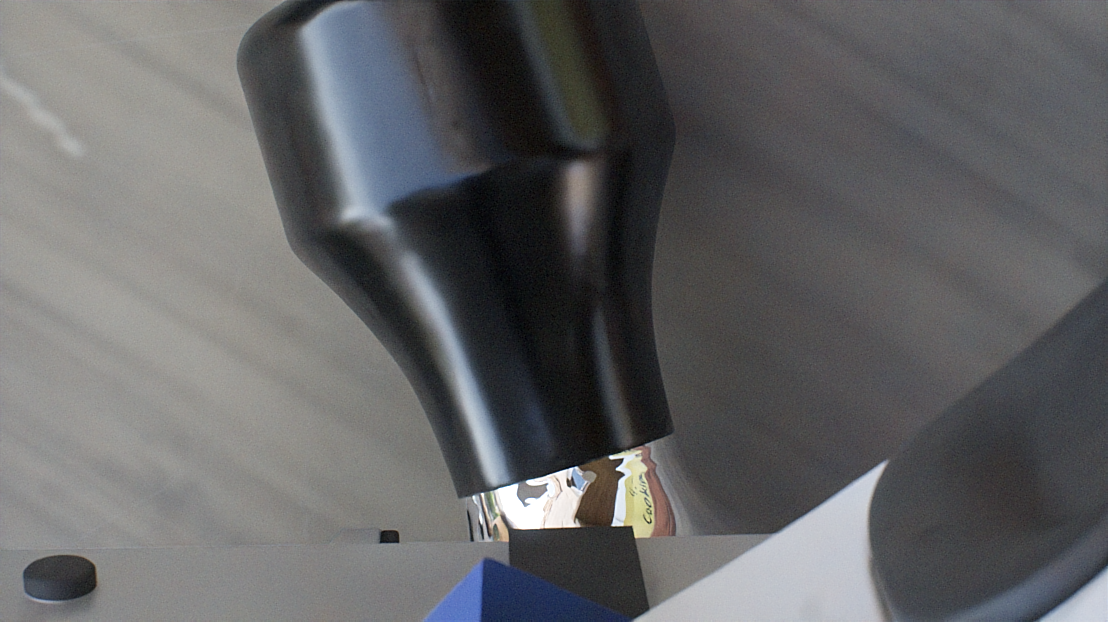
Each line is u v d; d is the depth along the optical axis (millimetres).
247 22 287
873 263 281
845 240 281
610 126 245
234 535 296
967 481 117
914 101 278
